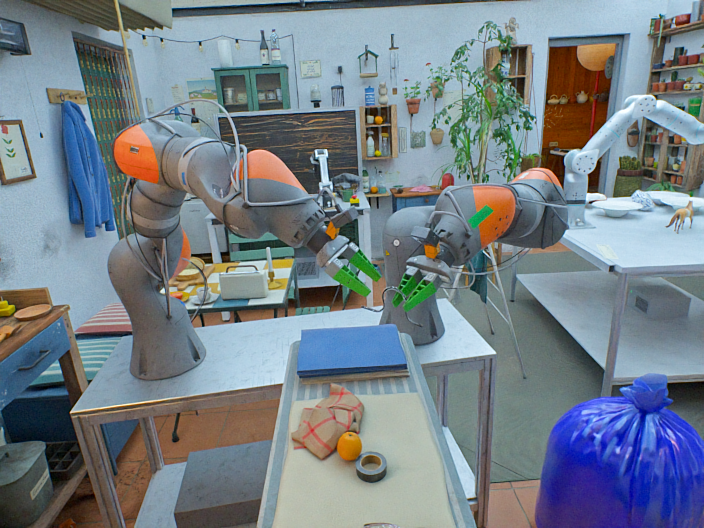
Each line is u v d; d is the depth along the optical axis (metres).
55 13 2.588
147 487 1.972
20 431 1.947
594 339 2.529
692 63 3.791
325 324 1.702
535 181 1.174
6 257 2.089
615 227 2.596
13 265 2.129
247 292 2.066
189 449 2.185
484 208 0.935
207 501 1.566
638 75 4.311
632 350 2.399
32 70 2.358
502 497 1.823
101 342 2.184
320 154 3.328
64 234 2.538
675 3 4.035
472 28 4.111
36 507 1.531
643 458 1.315
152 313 1.364
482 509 1.653
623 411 1.401
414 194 4.156
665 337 2.509
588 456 1.404
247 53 4.089
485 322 3.281
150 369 1.393
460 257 0.932
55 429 1.952
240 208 0.832
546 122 7.332
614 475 1.349
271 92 3.978
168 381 1.386
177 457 2.138
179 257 1.375
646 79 4.326
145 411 1.302
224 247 4.159
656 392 1.328
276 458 0.882
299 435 0.921
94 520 1.822
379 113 4.308
